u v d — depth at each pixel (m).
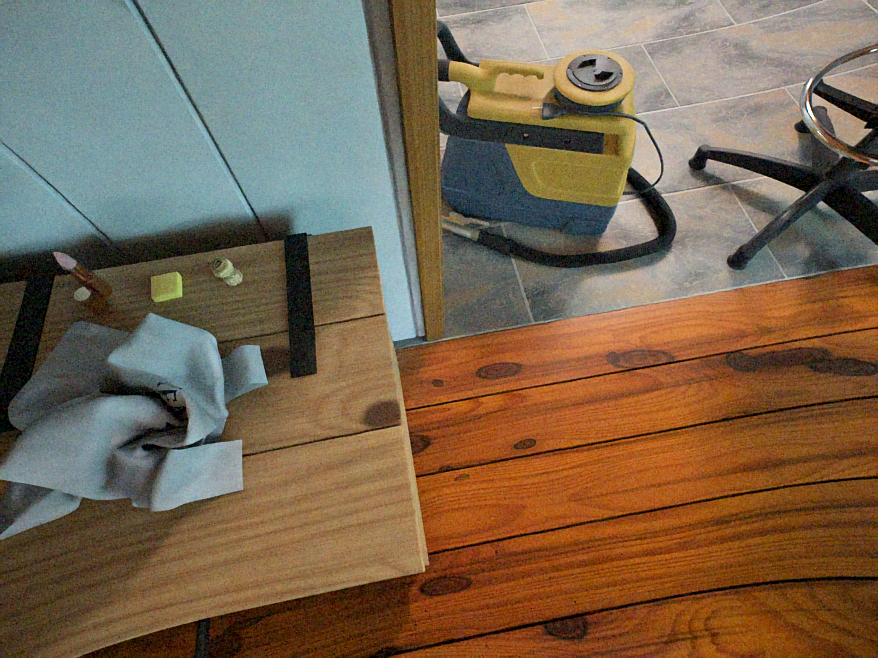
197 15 0.463
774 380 1.064
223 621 0.899
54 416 0.442
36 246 0.684
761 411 1.034
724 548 0.919
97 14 0.453
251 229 0.726
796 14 1.619
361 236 0.647
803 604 0.881
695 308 1.152
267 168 0.632
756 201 1.290
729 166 1.349
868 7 1.595
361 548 0.471
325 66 0.527
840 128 1.390
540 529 0.945
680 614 0.875
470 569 0.919
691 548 0.921
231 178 0.640
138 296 0.617
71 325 0.580
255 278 0.622
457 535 0.946
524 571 0.914
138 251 0.727
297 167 0.639
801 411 1.031
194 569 0.470
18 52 0.474
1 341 0.595
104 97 0.516
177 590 0.462
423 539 0.818
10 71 0.487
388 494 0.493
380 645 0.871
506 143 1.061
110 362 0.514
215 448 0.511
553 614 0.881
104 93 0.513
